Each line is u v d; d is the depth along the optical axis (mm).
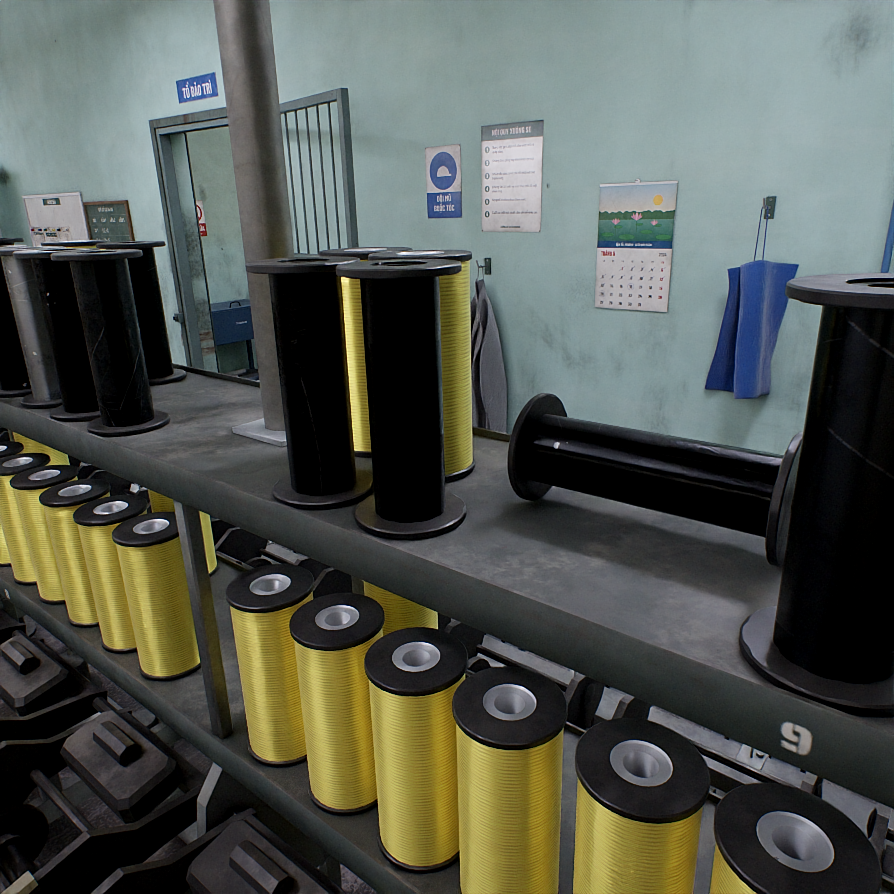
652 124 2468
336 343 507
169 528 779
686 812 402
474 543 465
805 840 390
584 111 2609
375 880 578
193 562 648
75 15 4549
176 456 648
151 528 798
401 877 557
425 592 439
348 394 533
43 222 5627
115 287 683
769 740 317
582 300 2825
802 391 2398
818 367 295
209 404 819
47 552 949
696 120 2375
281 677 648
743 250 2393
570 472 480
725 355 2495
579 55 2564
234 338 5996
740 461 418
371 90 3207
